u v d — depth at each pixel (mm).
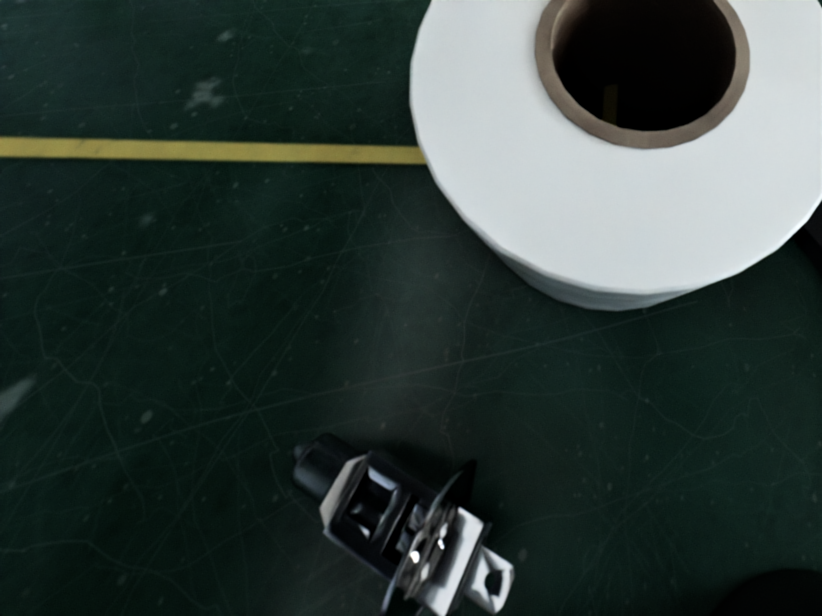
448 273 120
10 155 119
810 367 121
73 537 87
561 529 98
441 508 85
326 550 91
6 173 117
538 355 114
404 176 132
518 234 74
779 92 97
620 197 80
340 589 88
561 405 109
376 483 91
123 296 107
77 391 98
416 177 132
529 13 98
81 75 133
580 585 94
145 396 99
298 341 108
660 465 106
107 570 85
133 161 123
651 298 85
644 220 78
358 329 111
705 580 97
